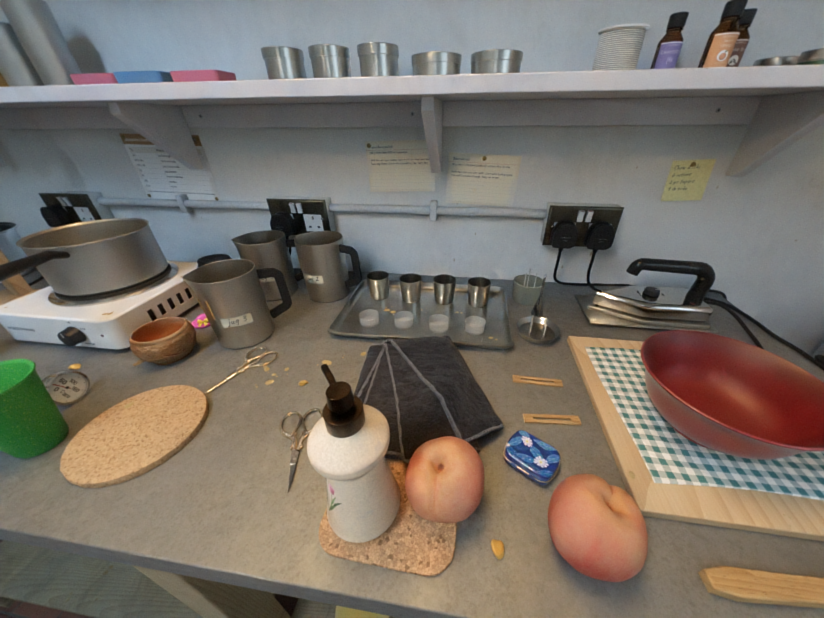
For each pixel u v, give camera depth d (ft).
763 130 1.672
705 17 1.615
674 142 1.918
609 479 1.138
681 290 2.028
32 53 1.842
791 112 1.529
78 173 2.609
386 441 0.815
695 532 0.990
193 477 1.156
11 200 2.855
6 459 1.224
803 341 2.504
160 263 2.059
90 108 2.235
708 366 1.374
